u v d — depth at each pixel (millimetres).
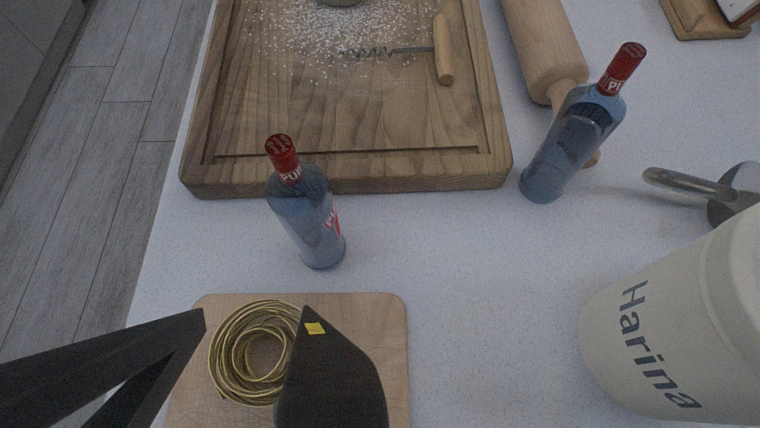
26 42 1475
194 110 372
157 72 1677
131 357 103
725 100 406
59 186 1428
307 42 412
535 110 404
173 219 354
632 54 223
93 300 1237
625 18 464
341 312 299
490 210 353
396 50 390
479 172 337
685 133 388
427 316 312
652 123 394
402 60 398
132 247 1316
